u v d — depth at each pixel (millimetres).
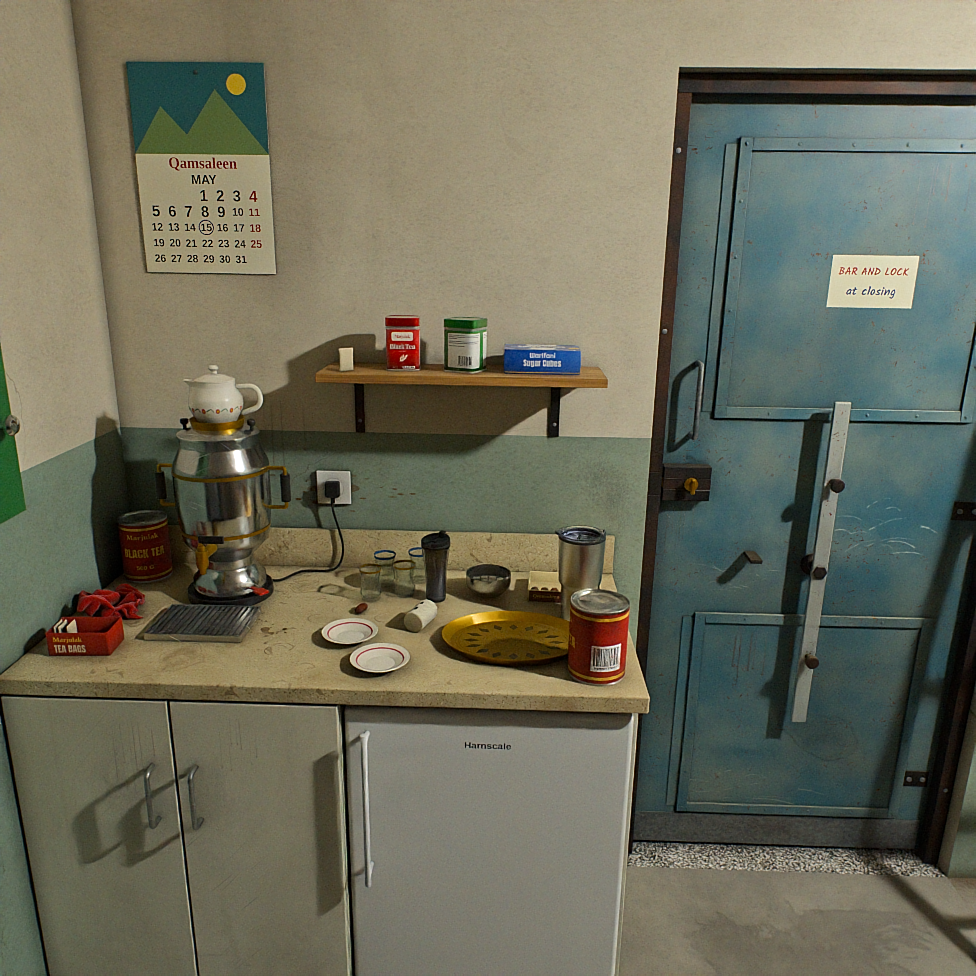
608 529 2029
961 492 2069
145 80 1765
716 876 2282
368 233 1846
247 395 1962
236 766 1558
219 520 1744
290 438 1989
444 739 1545
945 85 1766
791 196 1879
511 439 1972
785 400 2014
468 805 1585
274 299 1895
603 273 1854
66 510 1762
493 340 1905
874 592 2154
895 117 1827
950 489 2067
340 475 2000
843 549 2123
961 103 1815
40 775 1579
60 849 1628
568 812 1582
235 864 1624
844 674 2222
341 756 1565
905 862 2345
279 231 1851
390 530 2042
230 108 1776
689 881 2263
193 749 1551
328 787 1565
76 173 1771
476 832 1602
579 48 1725
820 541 2057
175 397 1969
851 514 2095
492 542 2034
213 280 1887
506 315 1888
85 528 1843
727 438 2049
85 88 1779
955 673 2196
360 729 1544
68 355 1756
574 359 1766
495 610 1833
